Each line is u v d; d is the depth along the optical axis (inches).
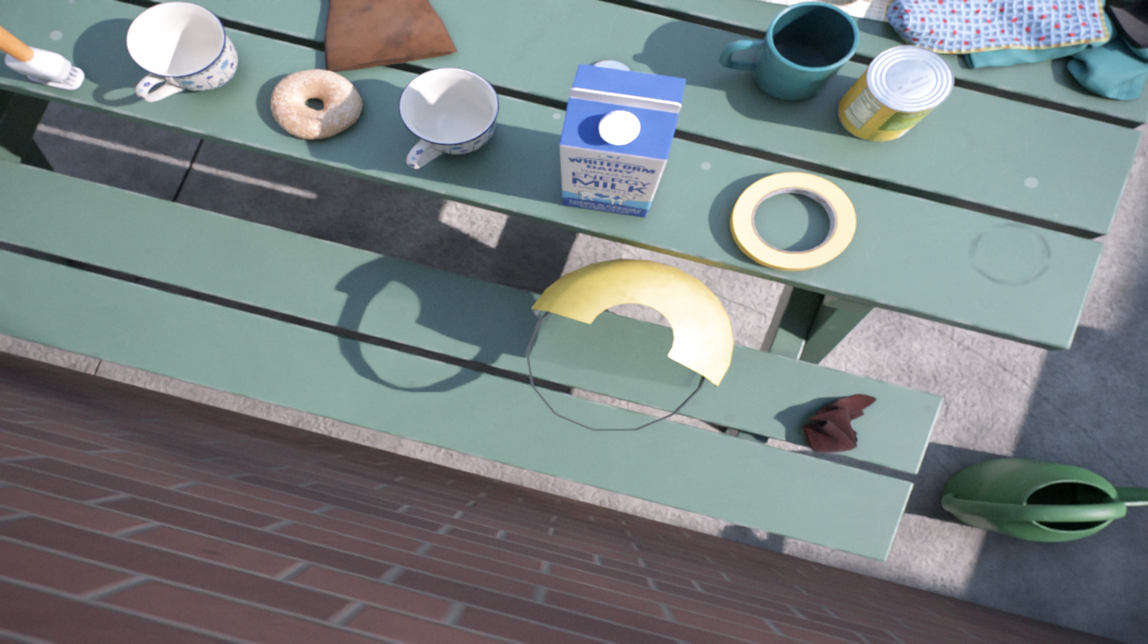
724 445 49.36
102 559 21.12
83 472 30.50
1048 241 38.98
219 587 21.28
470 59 40.01
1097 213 39.11
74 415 43.32
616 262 41.36
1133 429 66.13
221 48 36.66
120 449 37.01
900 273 38.85
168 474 34.16
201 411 60.22
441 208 68.21
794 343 51.36
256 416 66.50
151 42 37.99
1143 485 65.68
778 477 49.16
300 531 29.95
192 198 68.37
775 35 38.52
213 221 50.89
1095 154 39.41
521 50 40.05
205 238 50.78
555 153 39.51
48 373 59.48
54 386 53.06
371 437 66.29
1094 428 66.15
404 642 20.69
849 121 38.82
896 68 35.75
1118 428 66.14
